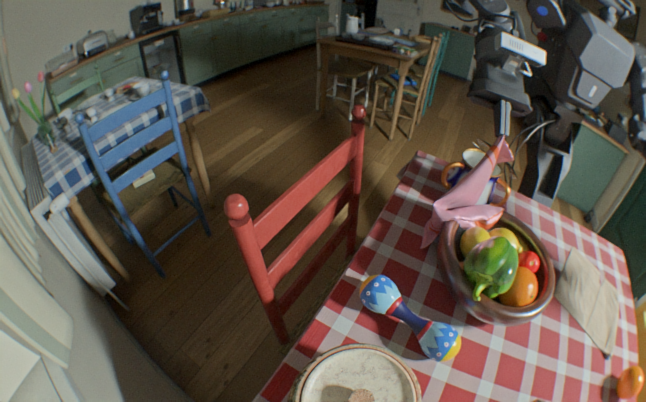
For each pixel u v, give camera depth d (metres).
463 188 0.431
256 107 2.647
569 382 0.275
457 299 0.372
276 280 0.494
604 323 0.338
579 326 0.352
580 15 0.342
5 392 0.106
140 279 1.194
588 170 1.543
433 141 2.312
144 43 2.125
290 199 0.441
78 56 1.815
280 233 1.485
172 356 0.942
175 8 2.620
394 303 0.374
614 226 1.270
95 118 0.912
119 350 0.614
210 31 2.773
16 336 0.158
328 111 2.613
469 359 0.344
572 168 1.640
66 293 0.527
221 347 1.008
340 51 1.980
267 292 0.463
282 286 1.252
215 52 3.006
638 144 0.366
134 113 0.765
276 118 2.467
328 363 0.243
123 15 2.060
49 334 0.172
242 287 1.232
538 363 0.318
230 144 2.122
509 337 0.363
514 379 0.307
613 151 1.301
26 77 1.332
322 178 0.512
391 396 0.220
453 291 0.375
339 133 2.298
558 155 0.678
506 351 0.346
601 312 0.360
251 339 1.050
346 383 0.231
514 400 0.281
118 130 0.830
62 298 0.464
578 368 0.289
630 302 0.356
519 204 0.613
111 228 1.417
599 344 0.307
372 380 0.233
